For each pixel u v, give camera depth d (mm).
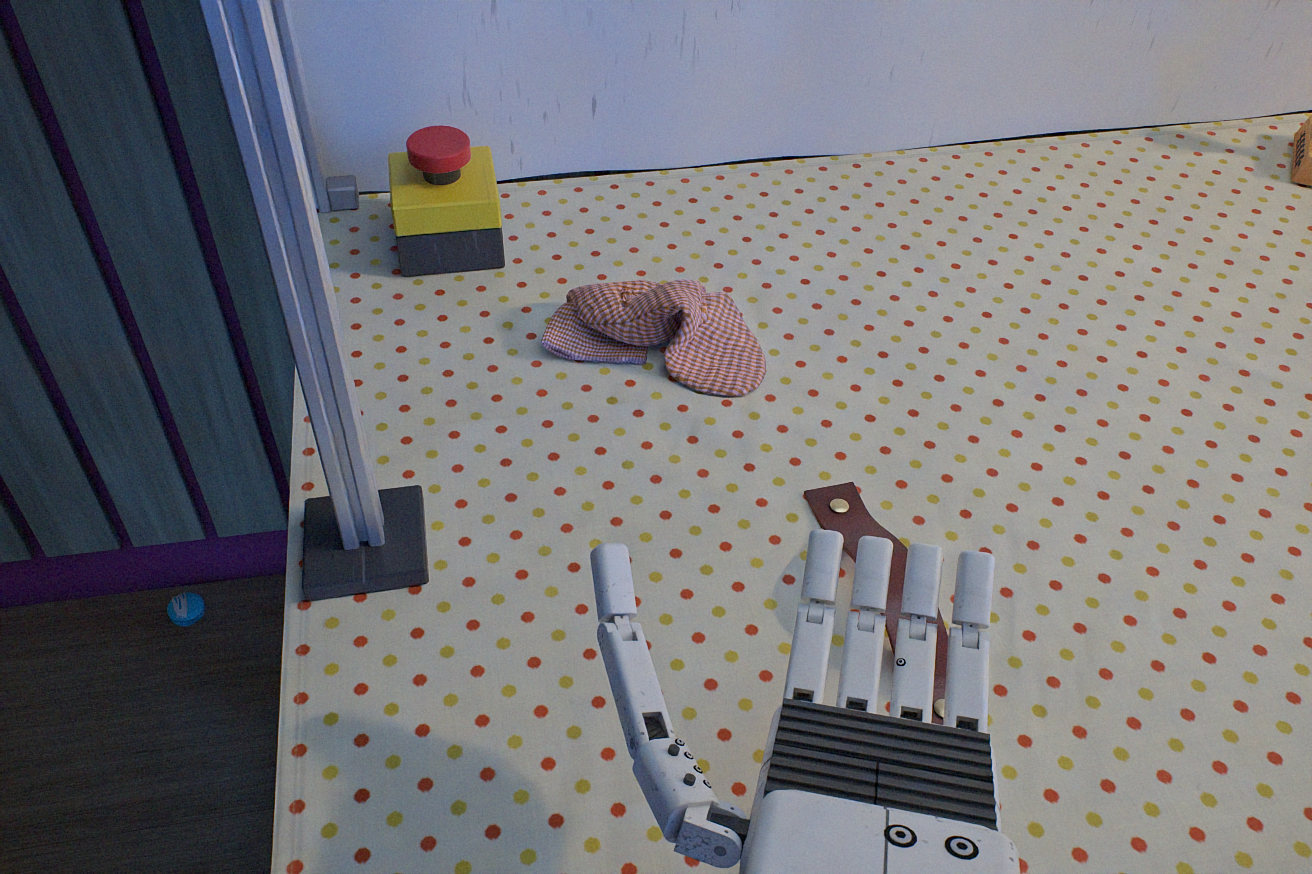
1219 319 738
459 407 660
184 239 1133
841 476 629
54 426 1267
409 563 562
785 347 707
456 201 716
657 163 847
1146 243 797
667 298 672
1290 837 487
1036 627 560
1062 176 857
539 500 610
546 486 618
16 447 1279
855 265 771
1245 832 488
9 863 1239
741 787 495
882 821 292
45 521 1364
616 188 830
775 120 845
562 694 525
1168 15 847
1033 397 680
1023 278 765
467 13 741
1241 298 755
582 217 803
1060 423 665
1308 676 545
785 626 556
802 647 441
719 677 534
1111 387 689
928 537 599
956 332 722
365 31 736
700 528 599
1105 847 481
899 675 430
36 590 1461
